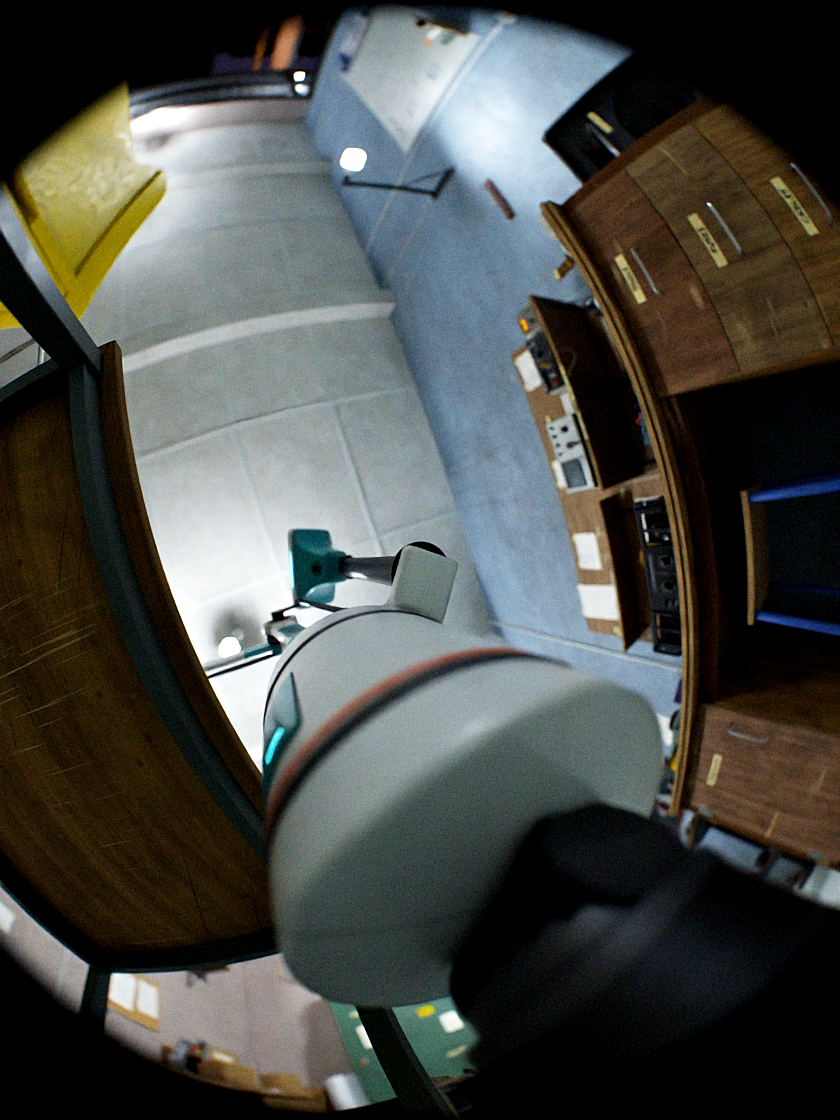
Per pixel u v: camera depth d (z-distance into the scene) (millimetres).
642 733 167
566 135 500
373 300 2544
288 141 2146
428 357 2589
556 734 134
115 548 260
